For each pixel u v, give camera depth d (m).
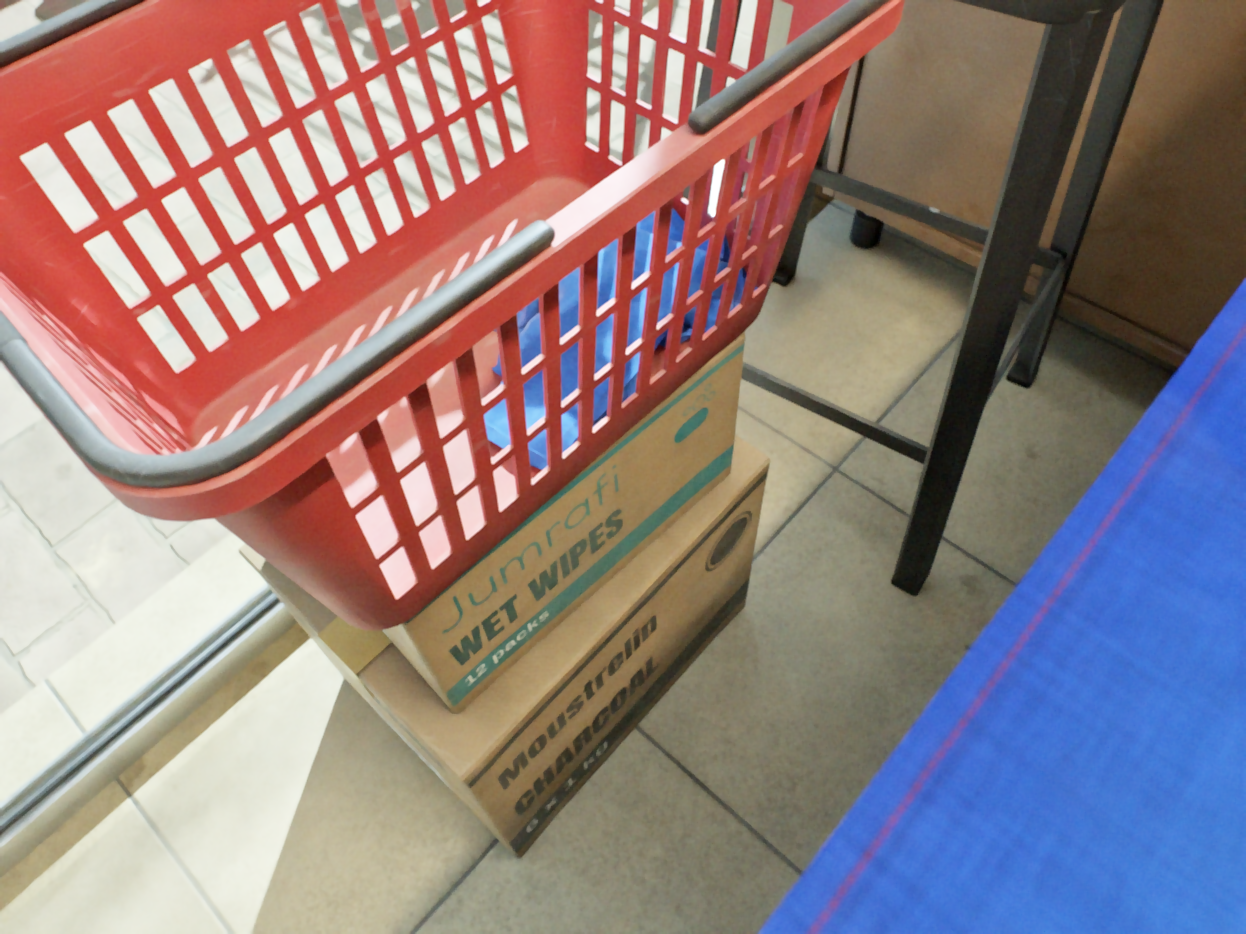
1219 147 0.870
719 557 0.820
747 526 0.832
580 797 0.905
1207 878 0.166
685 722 0.942
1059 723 0.183
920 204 1.059
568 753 0.798
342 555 0.397
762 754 0.919
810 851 0.865
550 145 0.691
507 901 0.855
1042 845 0.171
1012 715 0.185
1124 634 0.193
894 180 1.163
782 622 1.000
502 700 0.660
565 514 0.586
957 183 1.100
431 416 0.375
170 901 0.871
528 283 0.339
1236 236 0.912
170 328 1.314
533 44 0.637
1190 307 0.994
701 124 0.367
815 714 0.939
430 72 0.593
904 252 1.318
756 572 1.037
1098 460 1.096
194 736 0.963
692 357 0.567
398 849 0.887
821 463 1.117
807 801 0.891
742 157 0.574
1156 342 1.044
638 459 0.615
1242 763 0.177
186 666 0.962
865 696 0.947
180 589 1.066
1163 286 1.001
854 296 1.274
